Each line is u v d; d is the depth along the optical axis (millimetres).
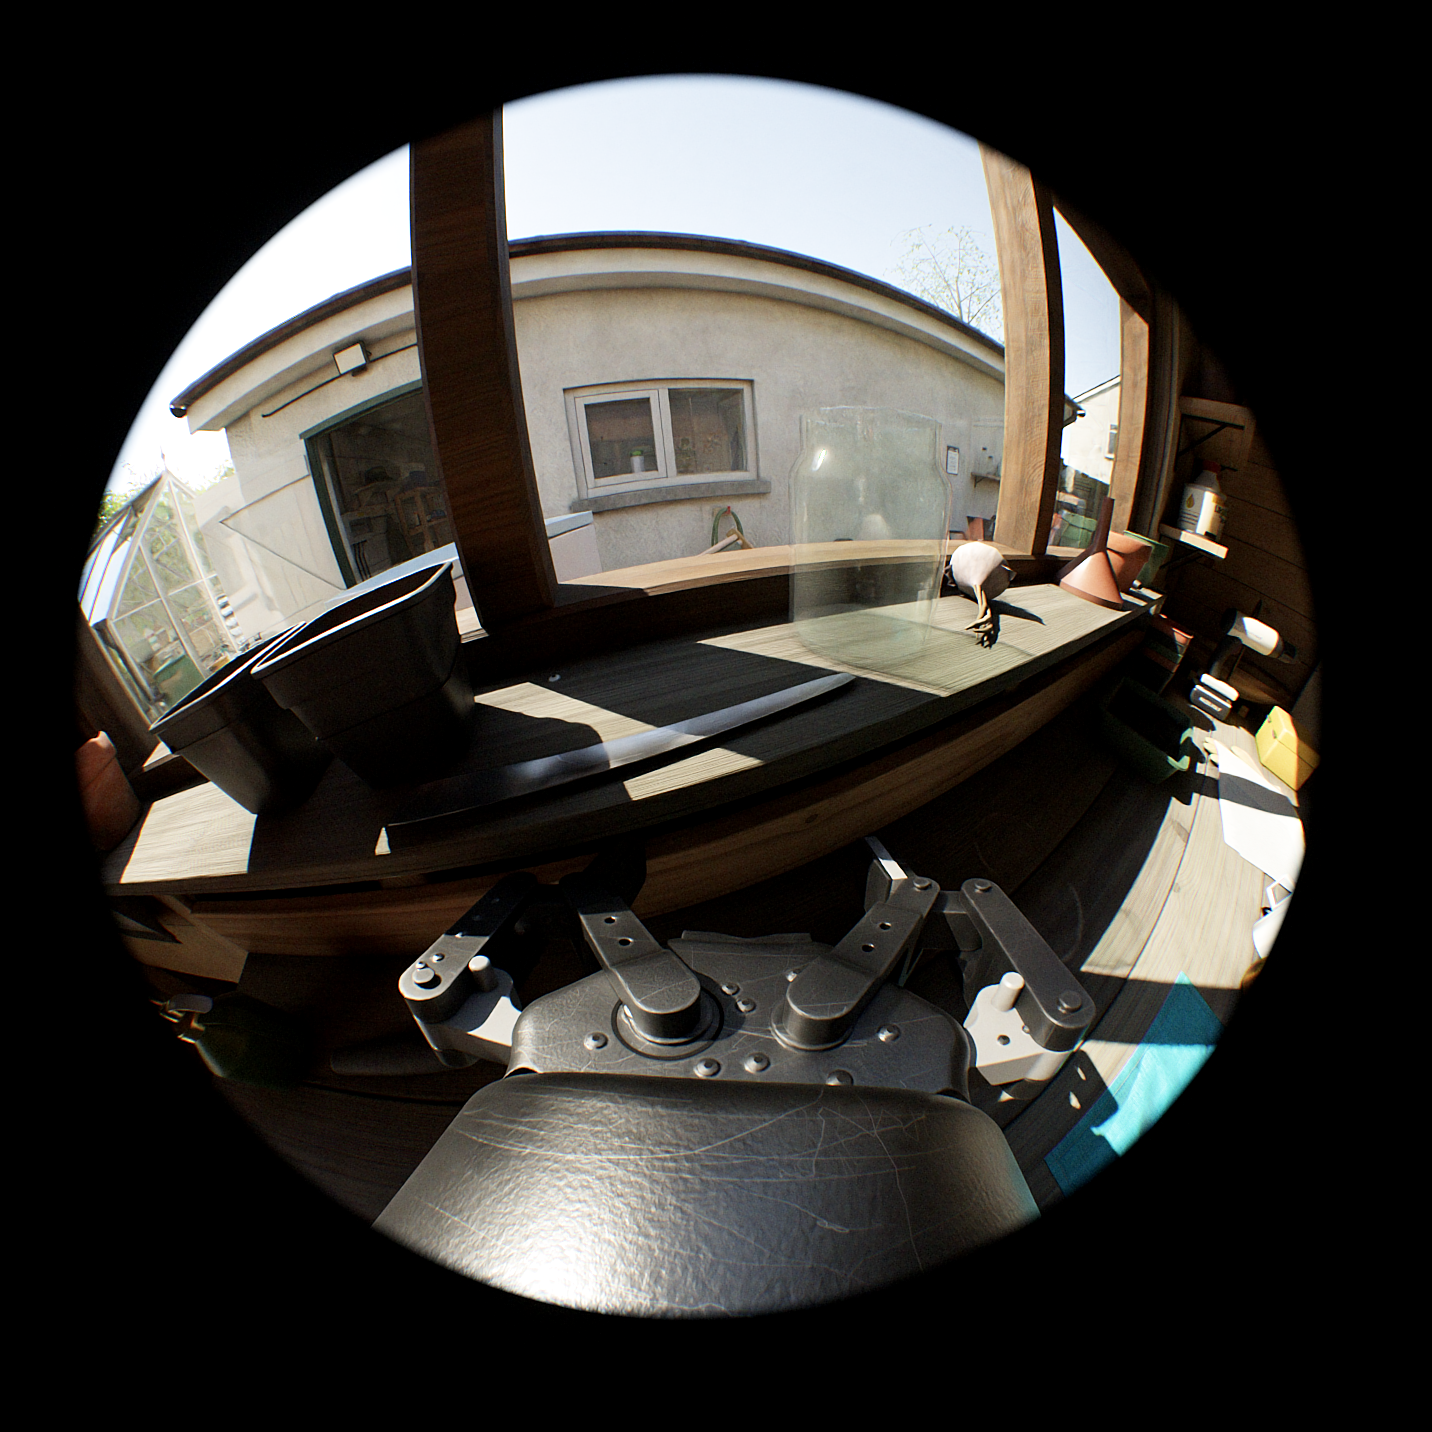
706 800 109
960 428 1872
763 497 1862
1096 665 393
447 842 88
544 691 154
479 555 140
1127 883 175
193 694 65
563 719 135
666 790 103
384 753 96
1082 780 293
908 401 1689
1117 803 249
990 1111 89
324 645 66
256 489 755
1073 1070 83
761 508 1896
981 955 57
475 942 62
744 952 68
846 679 136
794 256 894
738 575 189
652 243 785
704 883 253
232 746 65
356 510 1706
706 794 107
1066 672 337
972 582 197
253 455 712
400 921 183
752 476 1812
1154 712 298
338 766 117
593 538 783
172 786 95
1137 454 250
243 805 79
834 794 245
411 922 187
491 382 100
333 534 1176
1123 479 298
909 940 60
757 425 1620
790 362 1432
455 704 109
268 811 87
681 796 104
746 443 1709
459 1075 137
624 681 154
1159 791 234
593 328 1109
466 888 194
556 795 103
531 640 170
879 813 288
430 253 52
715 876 251
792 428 1667
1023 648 154
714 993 55
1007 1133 71
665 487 1674
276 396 628
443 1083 128
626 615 180
